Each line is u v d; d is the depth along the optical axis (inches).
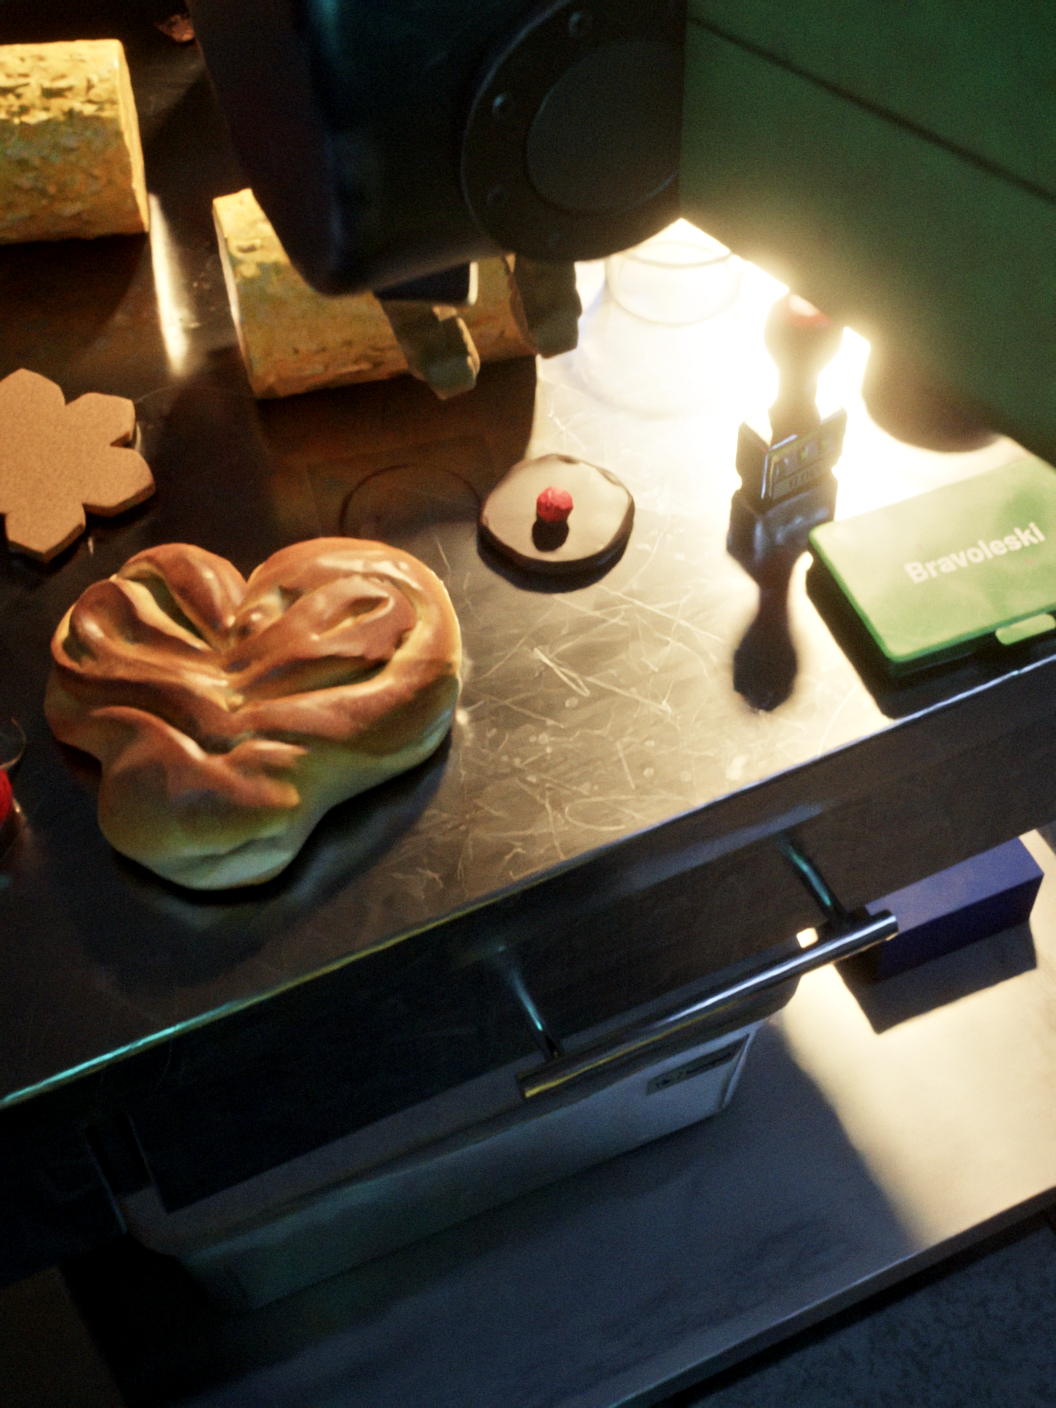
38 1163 28.59
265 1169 31.83
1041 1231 58.33
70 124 34.35
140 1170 32.13
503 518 32.14
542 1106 45.64
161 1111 29.07
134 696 28.57
